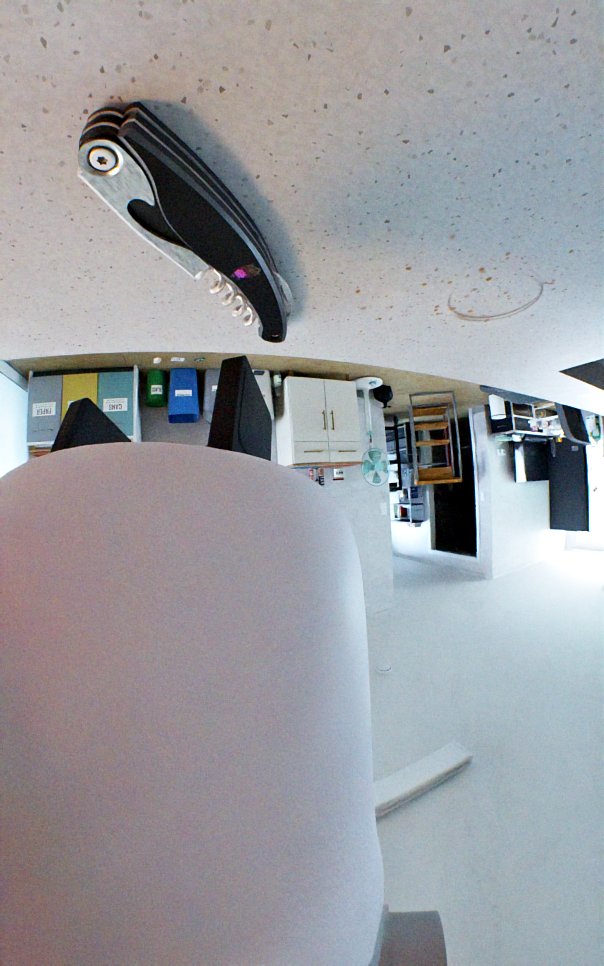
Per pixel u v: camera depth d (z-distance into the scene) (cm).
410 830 87.9
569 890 48.9
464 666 202.5
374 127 5.3
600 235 7.4
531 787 92.7
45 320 11.7
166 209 6.4
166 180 5.5
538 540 430.0
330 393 258.4
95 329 13.7
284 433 261.3
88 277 9.8
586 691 140.1
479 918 50.1
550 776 94.6
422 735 142.6
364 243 9.9
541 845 66.7
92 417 6.3
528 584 342.6
